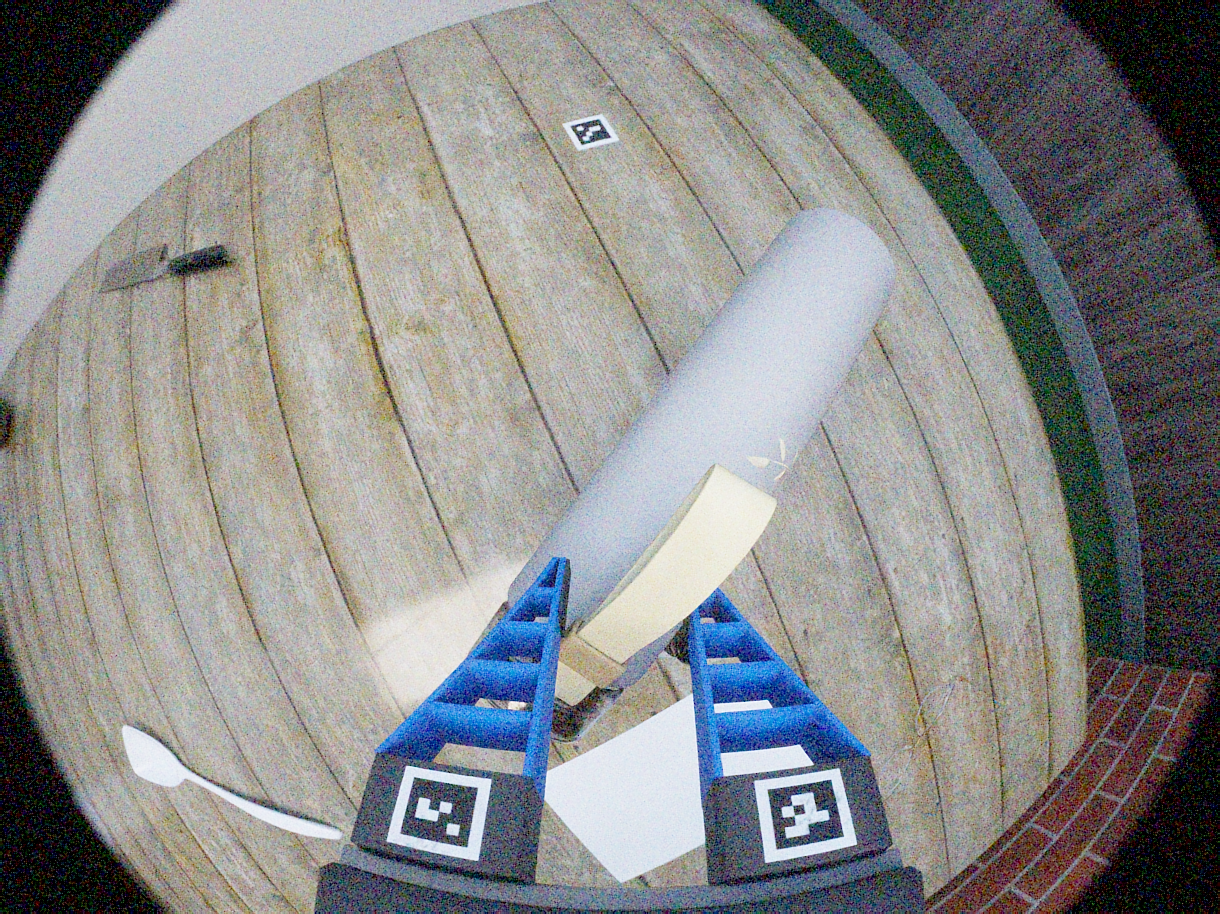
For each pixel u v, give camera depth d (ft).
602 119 1.356
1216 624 2.023
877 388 1.327
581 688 0.462
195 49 0.736
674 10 1.483
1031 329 4.234
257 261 1.201
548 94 1.356
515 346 1.242
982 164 4.200
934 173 4.354
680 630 0.810
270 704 1.058
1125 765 1.084
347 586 1.131
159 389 1.120
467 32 1.378
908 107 4.505
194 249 1.181
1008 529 1.329
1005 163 3.844
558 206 1.301
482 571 1.171
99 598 0.996
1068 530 1.367
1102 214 2.839
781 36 1.521
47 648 0.891
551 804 1.107
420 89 1.323
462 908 0.173
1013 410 1.386
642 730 1.155
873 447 1.304
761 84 1.451
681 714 1.169
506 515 1.193
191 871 0.864
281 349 1.181
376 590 1.139
